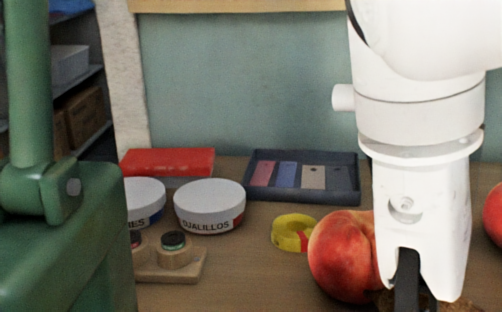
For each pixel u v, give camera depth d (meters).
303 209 0.640
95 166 0.373
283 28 0.717
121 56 0.749
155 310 0.480
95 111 3.096
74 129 2.840
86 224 0.323
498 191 0.532
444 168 0.304
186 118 0.786
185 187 0.630
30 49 0.291
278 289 0.501
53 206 0.291
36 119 0.295
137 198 0.608
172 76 0.762
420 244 0.323
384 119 0.307
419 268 0.336
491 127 0.739
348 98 0.342
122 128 0.794
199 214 0.575
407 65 0.210
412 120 0.299
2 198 0.292
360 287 0.444
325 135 0.771
